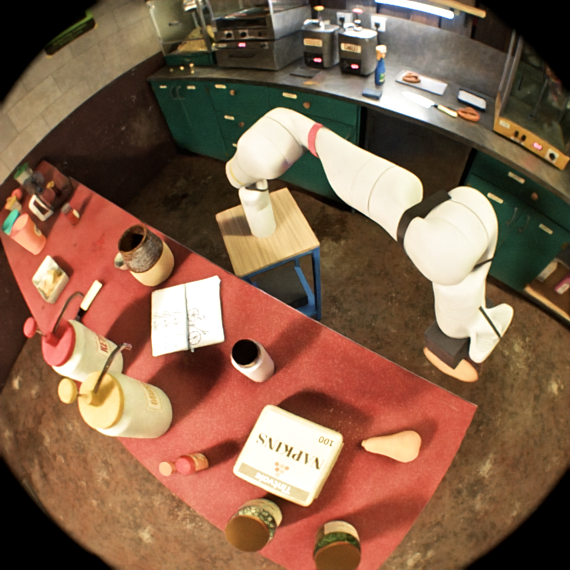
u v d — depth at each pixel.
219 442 0.587
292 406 0.614
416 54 1.299
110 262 0.864
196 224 2.110
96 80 1.459
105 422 0.428
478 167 1.109
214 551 1.073
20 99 1.018
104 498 1.218
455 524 0.998
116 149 1.971
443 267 0.243
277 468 0.480
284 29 1.254
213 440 0.590
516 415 1.227
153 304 0.749
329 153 0.347
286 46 1.357
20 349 1.756
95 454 1.366
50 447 1.372
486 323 0.337
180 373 0.673
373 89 1.245
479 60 1.074
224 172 2.353
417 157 1.330
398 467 0.519
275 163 0.421
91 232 0.949
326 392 0.621
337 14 1.285
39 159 1.399
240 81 1.455
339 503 0.497
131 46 1.508
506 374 1.357
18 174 1.147
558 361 1.305
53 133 1.400
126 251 0.737
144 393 0.533
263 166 0.420
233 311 0.737
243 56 1.387
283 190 1.174
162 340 0.703
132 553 1.030
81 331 0.559
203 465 0.522
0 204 1.246
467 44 1.037
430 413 0.565
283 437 0.509
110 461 1.347
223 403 0.630
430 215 0.263
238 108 1.693
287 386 0.637
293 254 1.027
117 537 1.081
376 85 1.268
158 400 0.579
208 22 1.756
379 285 1.730
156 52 1.727
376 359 0.642
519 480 1.024
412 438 0.495
